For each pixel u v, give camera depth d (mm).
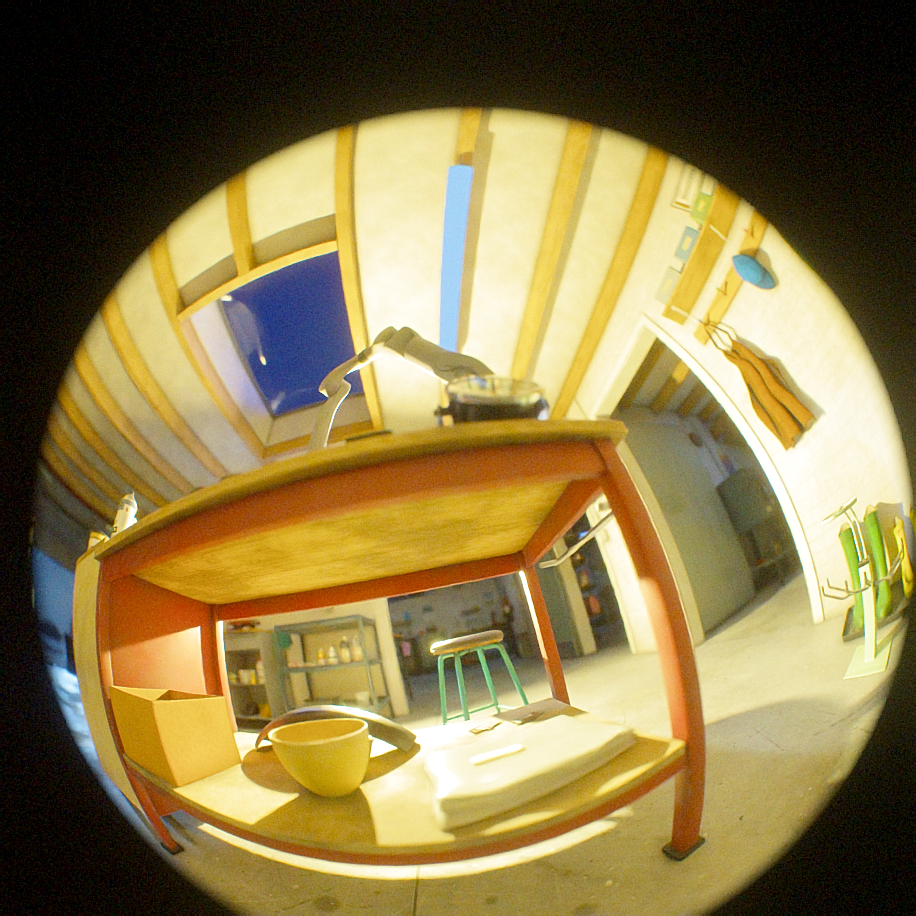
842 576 358
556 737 386
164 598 454
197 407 1304
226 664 1670
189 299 492
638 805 356
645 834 245
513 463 357
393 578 819
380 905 143
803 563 608
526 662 4071
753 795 145
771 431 657
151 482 1576
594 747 297
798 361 340
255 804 189
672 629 286
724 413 2772
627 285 1120
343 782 283
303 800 246
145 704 163
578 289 1328
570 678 2085
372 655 2196
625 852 218
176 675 414
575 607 3230
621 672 1687
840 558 374
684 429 2688
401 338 478
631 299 1169
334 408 626
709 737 465
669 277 686
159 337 538
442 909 151
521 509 585
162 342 596
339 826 193
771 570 2069
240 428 1629
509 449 365
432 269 1111
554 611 3435
